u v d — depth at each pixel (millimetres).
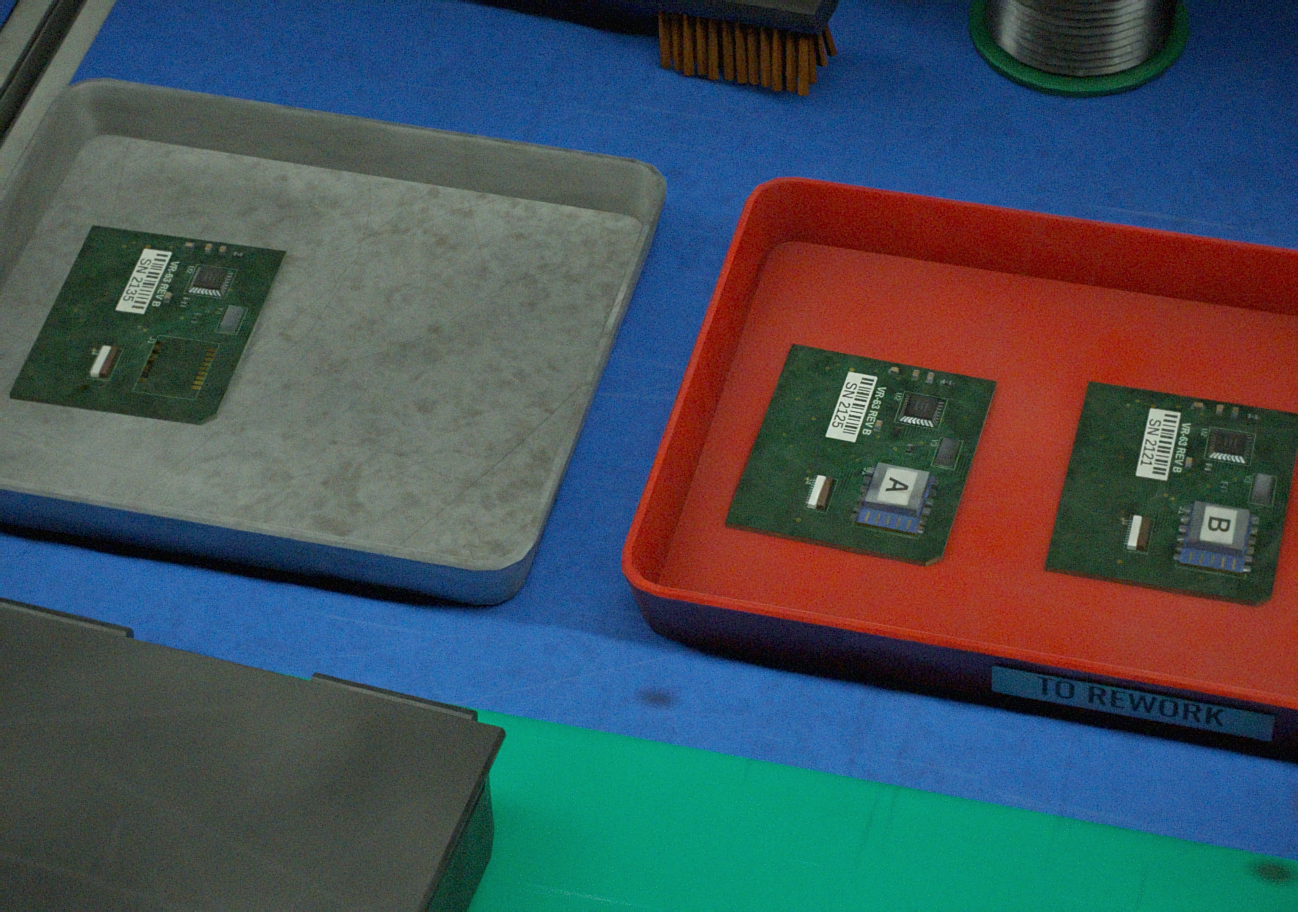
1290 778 728
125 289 835
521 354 818
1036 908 704
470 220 852
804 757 735
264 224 853
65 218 856
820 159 871
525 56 902
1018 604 759
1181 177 862
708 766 732
